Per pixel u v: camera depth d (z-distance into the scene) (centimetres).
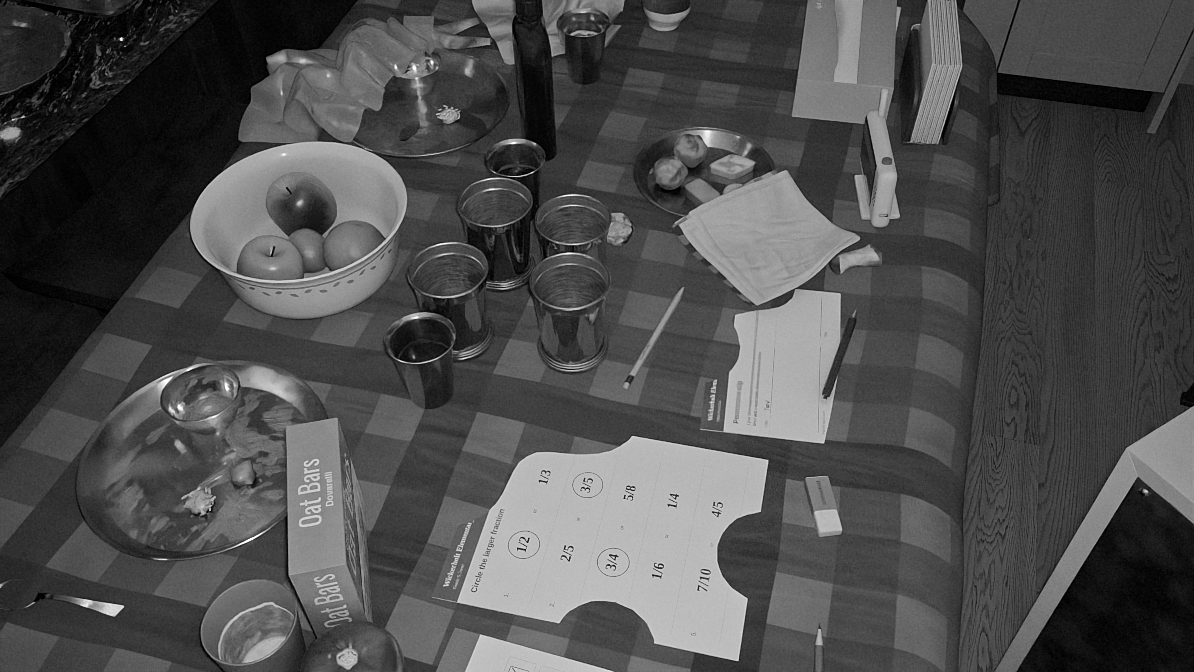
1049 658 117.0
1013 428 202.3
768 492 104.0
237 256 125.0
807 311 120.1
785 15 161.1
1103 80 254.4
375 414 111.2
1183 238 236.4
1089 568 105.2
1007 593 179.4
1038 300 224.5
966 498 192.0
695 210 127.7
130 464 107.1
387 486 105.0
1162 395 207.1
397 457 107.3
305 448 91.7
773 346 116.6
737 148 138.9
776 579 97.4
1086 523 102.9
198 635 94.8
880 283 122.5
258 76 197.8
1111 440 200.1
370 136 142.4
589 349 112.7
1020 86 269.3
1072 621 110.9
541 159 126.2
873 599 95.0
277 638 94.2
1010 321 220.6
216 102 169.1
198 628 95.2
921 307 118.8
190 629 95.1
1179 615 97.4
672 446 107.8
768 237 127.1
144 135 172.0
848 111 142.1
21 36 129.5
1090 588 106.4
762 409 110.8
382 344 117.8
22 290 154.1
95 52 127.6
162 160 161.8
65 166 157.5
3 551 100.5
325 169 127.8
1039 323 220.1
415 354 111.7
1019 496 192.1
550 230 120.1
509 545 100.3
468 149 140.8
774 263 124.0
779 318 119.4
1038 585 180.3
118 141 166.7
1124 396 207.1
